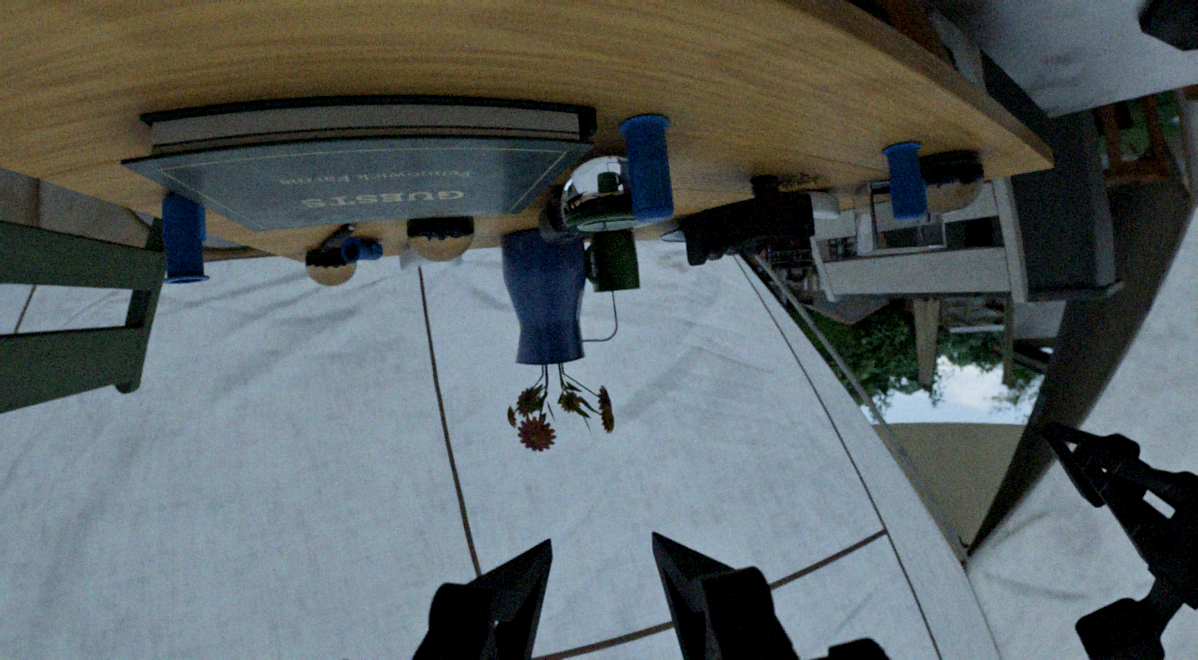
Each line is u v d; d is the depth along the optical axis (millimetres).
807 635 520
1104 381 941
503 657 116
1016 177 602
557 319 546
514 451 755
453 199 257
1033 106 533
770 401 887
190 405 584
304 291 934
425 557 579
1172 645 382
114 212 734
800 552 626
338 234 368
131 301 383
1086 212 483
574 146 186
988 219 778
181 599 377
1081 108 269
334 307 923
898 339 34985
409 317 1002
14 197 543
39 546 311
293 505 548
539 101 174
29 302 562
